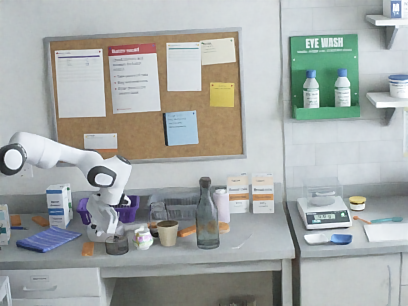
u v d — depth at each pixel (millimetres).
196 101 3664
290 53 3606
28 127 3704
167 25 3593
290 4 3563
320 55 3604
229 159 3740
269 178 3596
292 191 3762
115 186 3178
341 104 3584
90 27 3595
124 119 3684
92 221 3284
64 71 3630
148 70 3628
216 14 3581
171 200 3726
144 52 3609
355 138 3708
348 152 3724
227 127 3692
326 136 3706
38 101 3675
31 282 3245
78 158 3192
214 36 3594
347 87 3569
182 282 3886
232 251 3222
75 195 3761
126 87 3647
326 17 3576
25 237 3475
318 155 3728
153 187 3772
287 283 3273
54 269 3231
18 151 2864
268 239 3326
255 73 3644
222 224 3433
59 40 3591
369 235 3278
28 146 2945
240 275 3877
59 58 3616
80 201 3676
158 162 3726
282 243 3276
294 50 3599
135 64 3622
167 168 3750
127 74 3633
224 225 3421
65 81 3641
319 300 3259
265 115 3690
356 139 3710
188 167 3749
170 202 3768
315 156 3729
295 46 3594
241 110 3668
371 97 3550
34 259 3229
